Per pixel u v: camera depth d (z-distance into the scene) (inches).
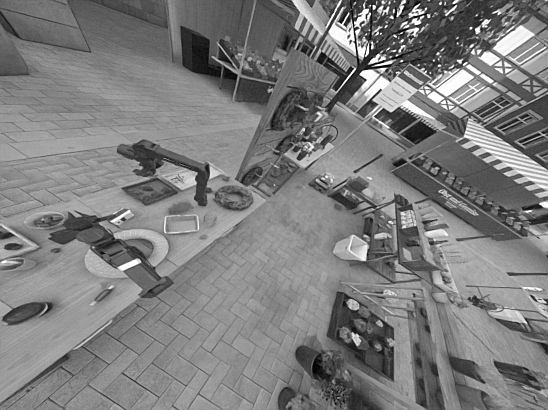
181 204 37.52
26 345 18.92
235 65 143.01
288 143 54.70
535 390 76.06
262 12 191.47
